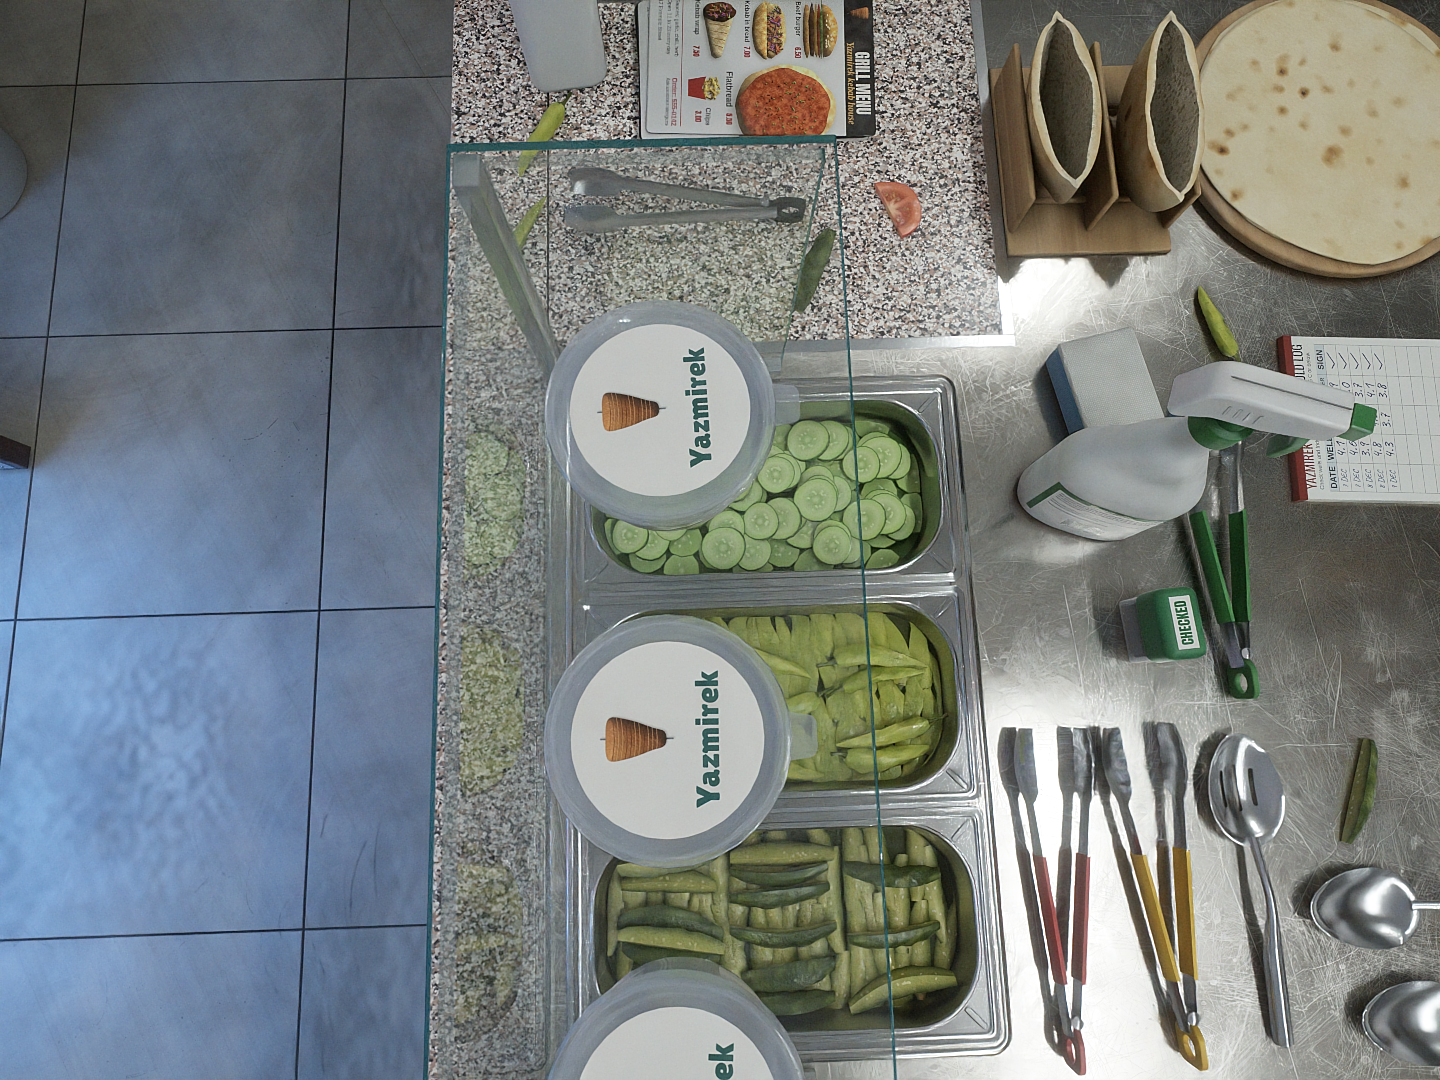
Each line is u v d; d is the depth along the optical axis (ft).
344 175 5.871
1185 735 2.344
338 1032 4.909
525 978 1.278
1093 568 2.424
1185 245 2.604
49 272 5.726
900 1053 2.191
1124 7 2.751
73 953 4.972
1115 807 2.308
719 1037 1.094
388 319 5.687
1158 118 2.516
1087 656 2.380
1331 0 2.693
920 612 2.396
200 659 5.279
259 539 5.415
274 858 5.074
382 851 5.087
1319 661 2.383
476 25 2.719
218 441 5.527
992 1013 2.207
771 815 1.323
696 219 1.501
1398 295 2.581
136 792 5.135
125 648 5.287
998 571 2.420
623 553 1.394
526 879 1.303
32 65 6.002
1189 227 2.615
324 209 5.825
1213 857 2.287
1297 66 2.650
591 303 1.471
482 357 1.452
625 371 1.253
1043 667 2.373
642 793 1.147
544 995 1.274
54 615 5.319
